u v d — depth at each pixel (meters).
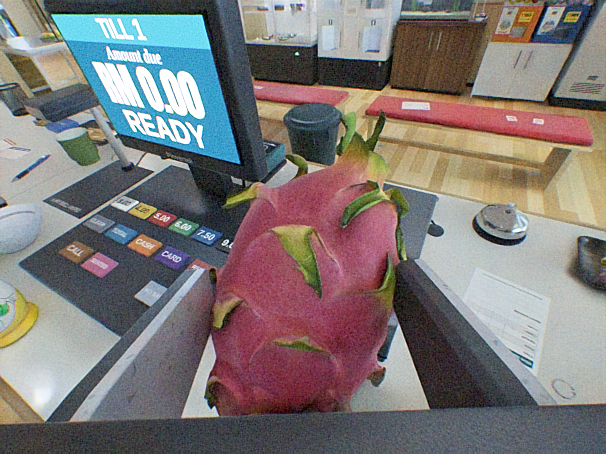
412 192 0.384
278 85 2.767
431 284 0.077
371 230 0.093
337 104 2.382
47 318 0.420
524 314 0.380
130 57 0.359
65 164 0.766
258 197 0.109
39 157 0.806
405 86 3.609
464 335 0.057
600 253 0.442
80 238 0.478
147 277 0.408
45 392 0.344
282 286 0.081
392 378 0.333
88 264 0.428
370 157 0.121
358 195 0.099
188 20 0.285
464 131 1.971
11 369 0.367
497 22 2.836
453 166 2.329
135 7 0.312
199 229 0.471
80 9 0.353
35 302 0.442
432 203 0.365
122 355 0.057
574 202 1.925
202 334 0.090
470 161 2.369
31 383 0.353
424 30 3.148
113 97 0.433
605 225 1.755
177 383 0.073
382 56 3.423
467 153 2.226
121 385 0.052
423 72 3.415
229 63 0.302
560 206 1.904
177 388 0.072
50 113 0.521
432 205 0.362
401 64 3.470
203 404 0.325
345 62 3.669
